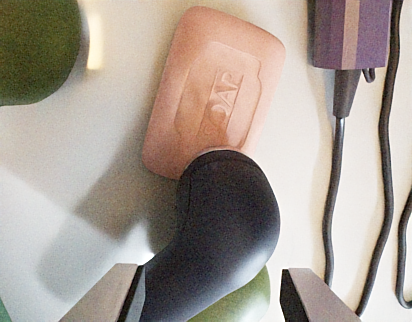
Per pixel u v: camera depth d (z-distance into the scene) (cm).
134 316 9.1
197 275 13.2
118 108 19.0
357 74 19.6
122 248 21.0
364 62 18.3
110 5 17.7
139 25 18.3
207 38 16.8
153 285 14.0
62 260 20.2
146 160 17.9
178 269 13.6
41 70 13.2
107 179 19.8
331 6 17.7
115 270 10.0
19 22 11.8
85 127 18.8
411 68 23.2
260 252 13.4
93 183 19.6
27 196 18.9
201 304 13.8
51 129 18.4
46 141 18.5
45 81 13.7
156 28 18.5
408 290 28.5
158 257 14.6
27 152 18.3
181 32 16.9
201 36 16.7
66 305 20.9
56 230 19.7
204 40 16.8
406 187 25.6
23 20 11.8
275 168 22.4
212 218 13.3
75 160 19.1
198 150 17.9
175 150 17.5
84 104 18.5
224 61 17.2
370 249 26.1
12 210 18.8
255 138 18.9
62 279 20.5
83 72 18.1
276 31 20.2
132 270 10.0
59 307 20.9
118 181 20.0
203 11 16.8
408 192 25.8
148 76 19.0
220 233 13.1
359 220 25.1
